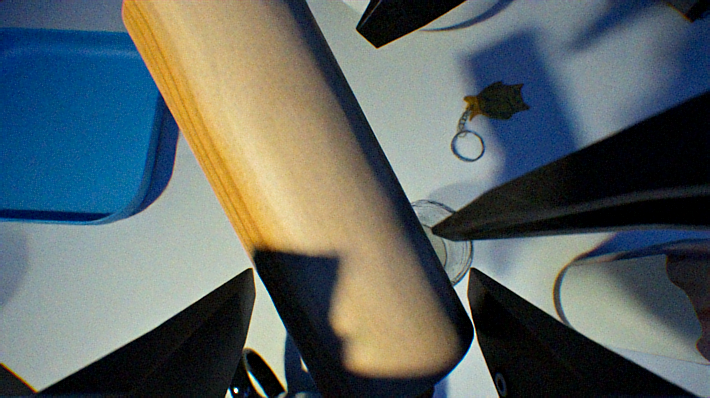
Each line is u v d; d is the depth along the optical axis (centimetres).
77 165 35.0
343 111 10.4
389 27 11.9
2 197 34.3
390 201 10.5
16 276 32.8
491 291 10.6
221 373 10.1
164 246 33.4
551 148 35.5
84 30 38.6
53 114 36.2
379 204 10.2
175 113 10.8
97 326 31.8
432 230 8.5
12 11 39.1
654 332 21.7
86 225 33.9
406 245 10.4
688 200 7.5
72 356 31.3
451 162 35.2
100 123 36.0
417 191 34.5
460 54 37.9
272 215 9.8
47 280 32.8
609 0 39.3
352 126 10.5
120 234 33.7
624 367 7.4
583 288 27.8
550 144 35.6
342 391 10.2
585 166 6.4
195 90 9.9
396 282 9.9
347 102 10.7
